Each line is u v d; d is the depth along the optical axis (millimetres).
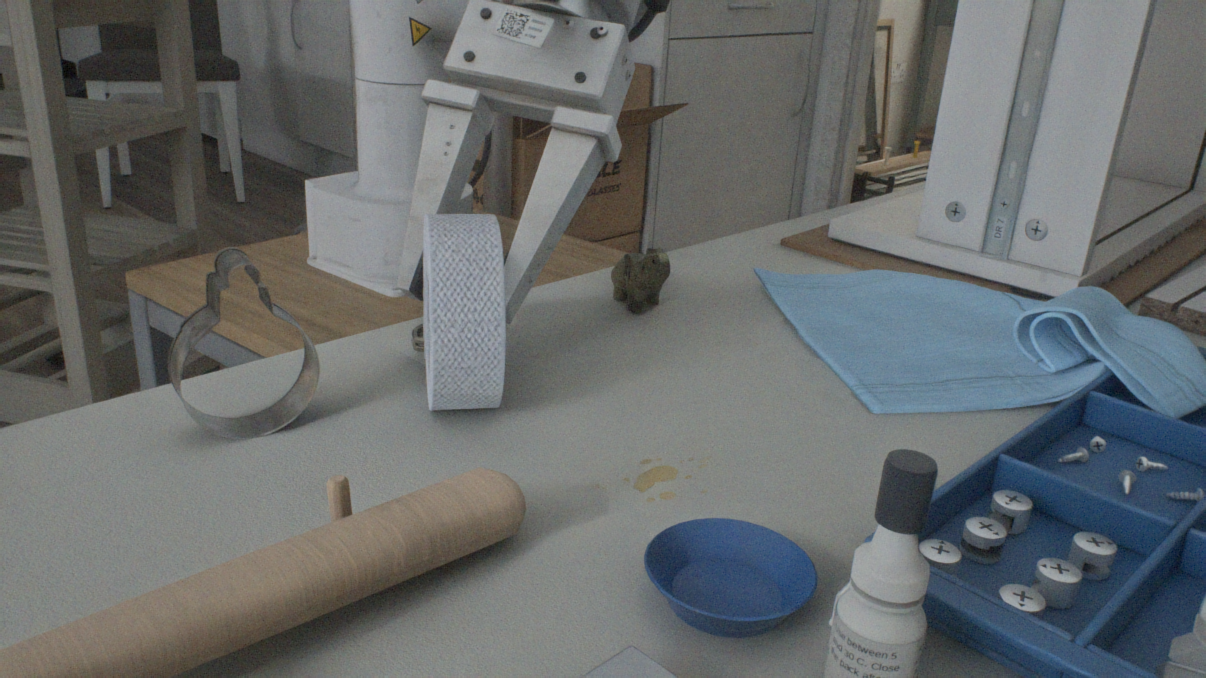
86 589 337
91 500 387
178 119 1884
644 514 399
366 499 398
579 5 519
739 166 2688
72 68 5987
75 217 1667
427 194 512
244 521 379
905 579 279
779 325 602
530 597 346
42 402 1800
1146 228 776
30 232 1908
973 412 503
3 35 1546
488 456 435
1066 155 636
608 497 409
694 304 628
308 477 411
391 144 853
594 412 480
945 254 696
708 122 2538
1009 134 655
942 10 4254
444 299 423
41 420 444
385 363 520
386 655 315
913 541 280
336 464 422
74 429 438
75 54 5246
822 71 2816
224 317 794
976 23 653
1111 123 614
